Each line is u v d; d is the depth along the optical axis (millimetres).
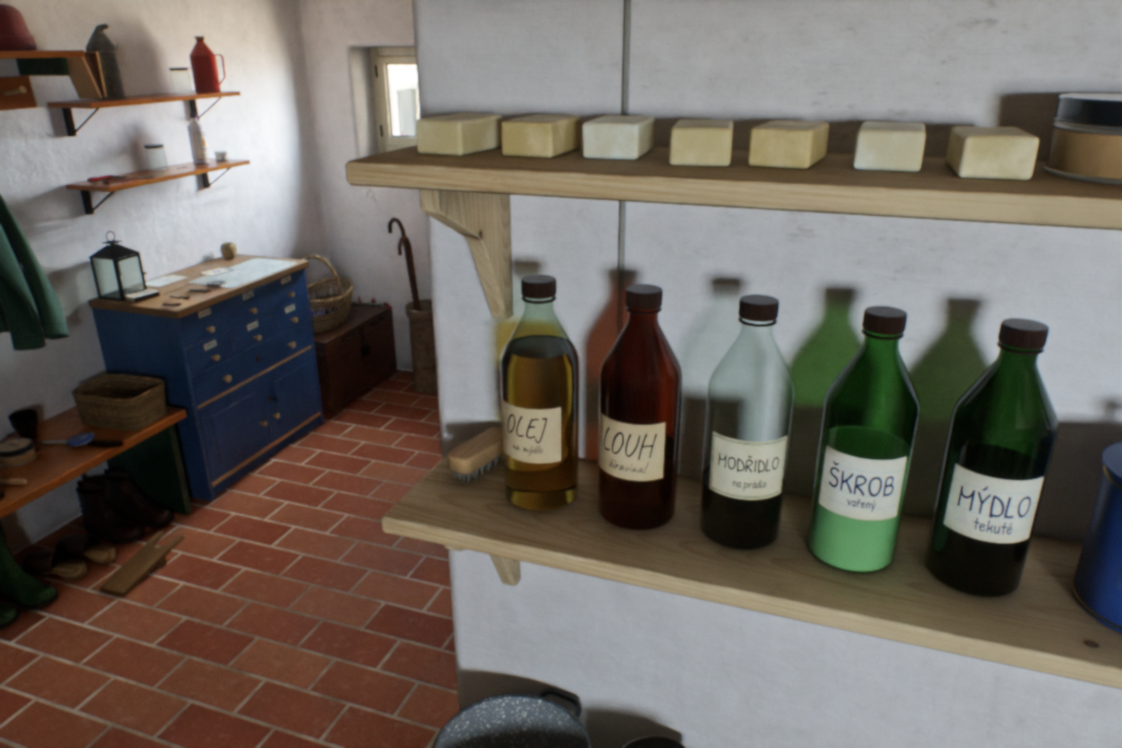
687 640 1052
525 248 932
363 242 4671
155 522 3308
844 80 759
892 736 997
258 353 3664
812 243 821
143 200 3511
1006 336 687
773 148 680
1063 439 806
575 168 690
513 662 1172
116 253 3253
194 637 2704
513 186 693
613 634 1090
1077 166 616
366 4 4153
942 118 743
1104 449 796
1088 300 755
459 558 1136
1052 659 680
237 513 3416
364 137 4513
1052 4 685
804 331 856
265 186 4220
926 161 717
